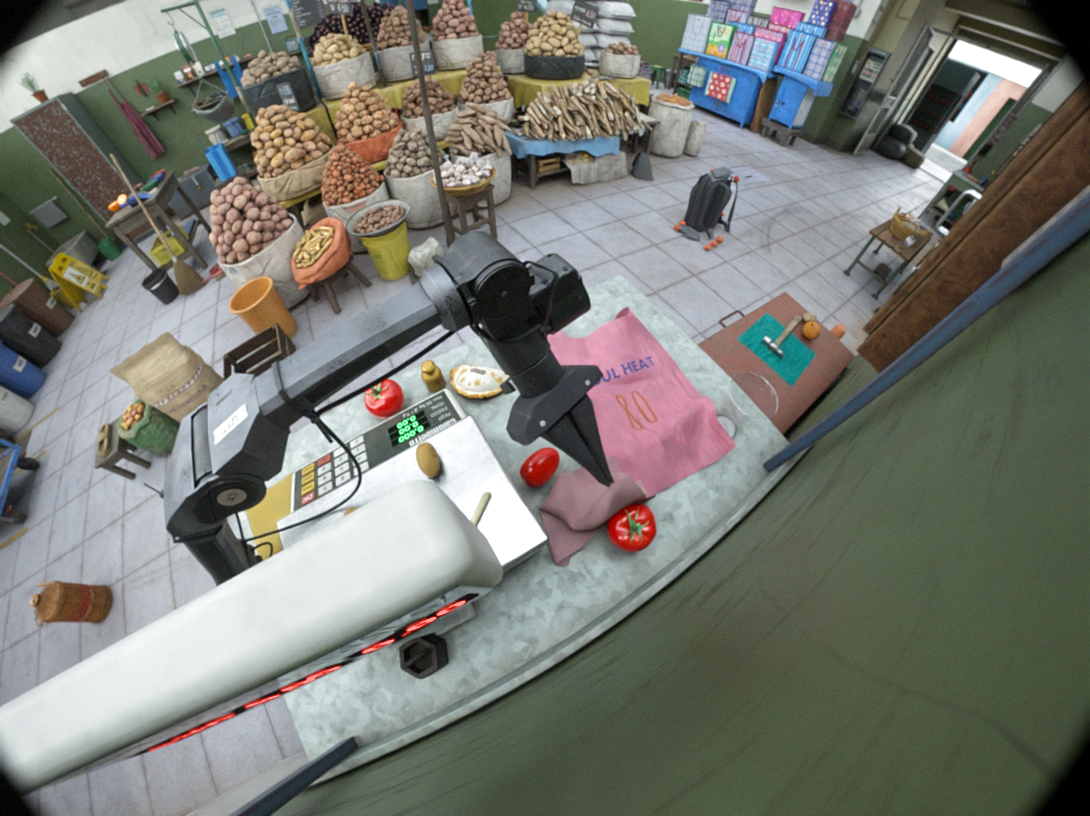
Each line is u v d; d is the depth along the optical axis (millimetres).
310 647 75
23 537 1152
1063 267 139
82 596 928
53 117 1626
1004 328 174
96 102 1932
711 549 461
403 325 234
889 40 2740
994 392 134
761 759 77
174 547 1236
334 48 1721
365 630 83
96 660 62
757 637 157
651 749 121
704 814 70
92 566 1131
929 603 79
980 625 56
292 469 573
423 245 2009
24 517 1194
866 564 133
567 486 551
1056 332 108
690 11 4432
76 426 1589
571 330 727
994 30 2420
